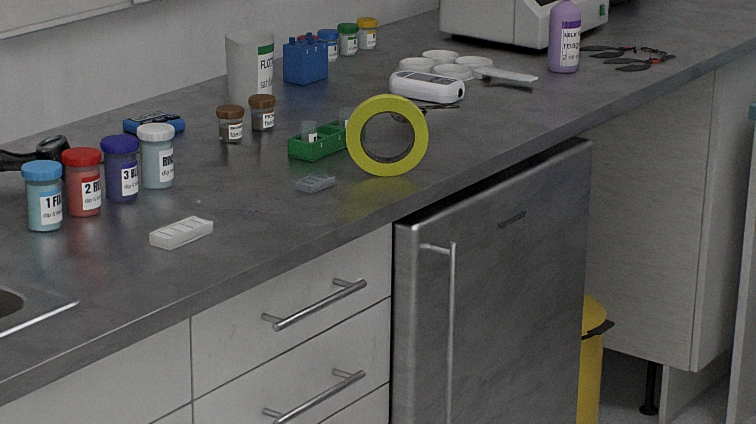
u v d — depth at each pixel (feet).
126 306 6.607
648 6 11.839
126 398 6.737
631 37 10.959
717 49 10.689
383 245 8.072
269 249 7.221
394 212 7.846
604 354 13.255
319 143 8.383
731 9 11.788
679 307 11.729
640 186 11.650
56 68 8.790
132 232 7.392
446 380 8.356
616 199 11.796
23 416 6.268
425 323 8.299
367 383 8.220
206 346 7.096
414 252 8.098
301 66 9.677
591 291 12.135
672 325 11.804
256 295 7.312
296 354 7.661
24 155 7.948
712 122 11.190
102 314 6.529
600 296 12.100
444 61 10.148
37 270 6.951
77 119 8.999
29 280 6.812
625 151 11.645
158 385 6.887
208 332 7.087
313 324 7.723
